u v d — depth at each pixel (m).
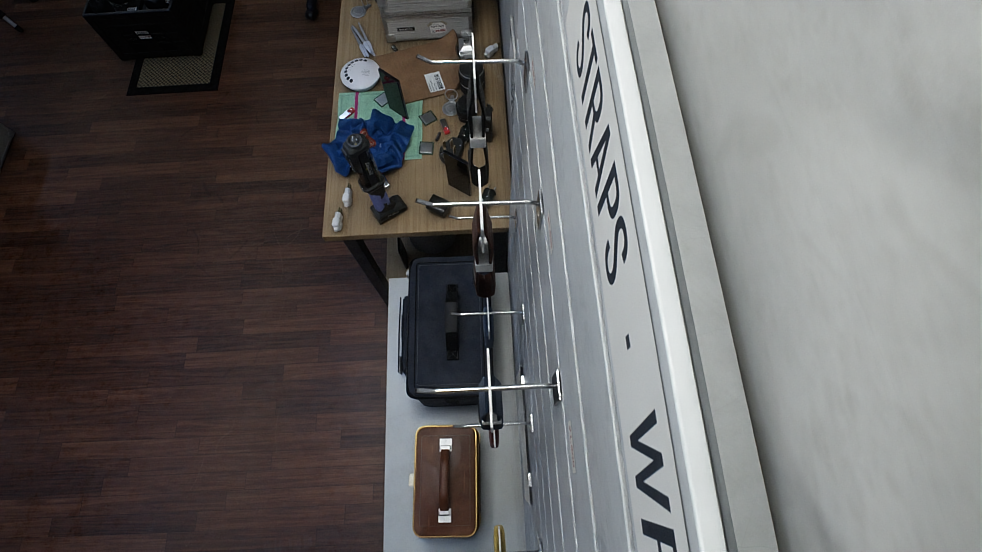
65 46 2.739
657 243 0.190
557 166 0.410
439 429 1.262
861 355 0.116
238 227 2.327
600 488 0.302
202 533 1.869
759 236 0.158
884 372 0.109
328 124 2.531
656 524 0.194
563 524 0.492
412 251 2.081
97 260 2.272
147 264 2.264
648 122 0.209
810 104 0.129
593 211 0.280
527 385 0.463
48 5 2.855
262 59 2.688
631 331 0.216
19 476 1.941
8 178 2.435
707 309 0.175
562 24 0.362
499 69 1.634
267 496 1.914
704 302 0.175
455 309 1.291
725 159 0.178
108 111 2.574
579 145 0.325
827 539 0.131
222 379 2.076
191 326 2.158
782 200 0.144
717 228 0.187
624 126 0.212
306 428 2.004
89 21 2.444
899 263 0.104
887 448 0.109
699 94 0.196
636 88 0.216
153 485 1.929
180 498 1.912
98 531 1.871
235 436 1.994
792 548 0.147
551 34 0.403
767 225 0.153
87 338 2.141
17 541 1.858
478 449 1.299
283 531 1.870
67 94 2.618
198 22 2.678
